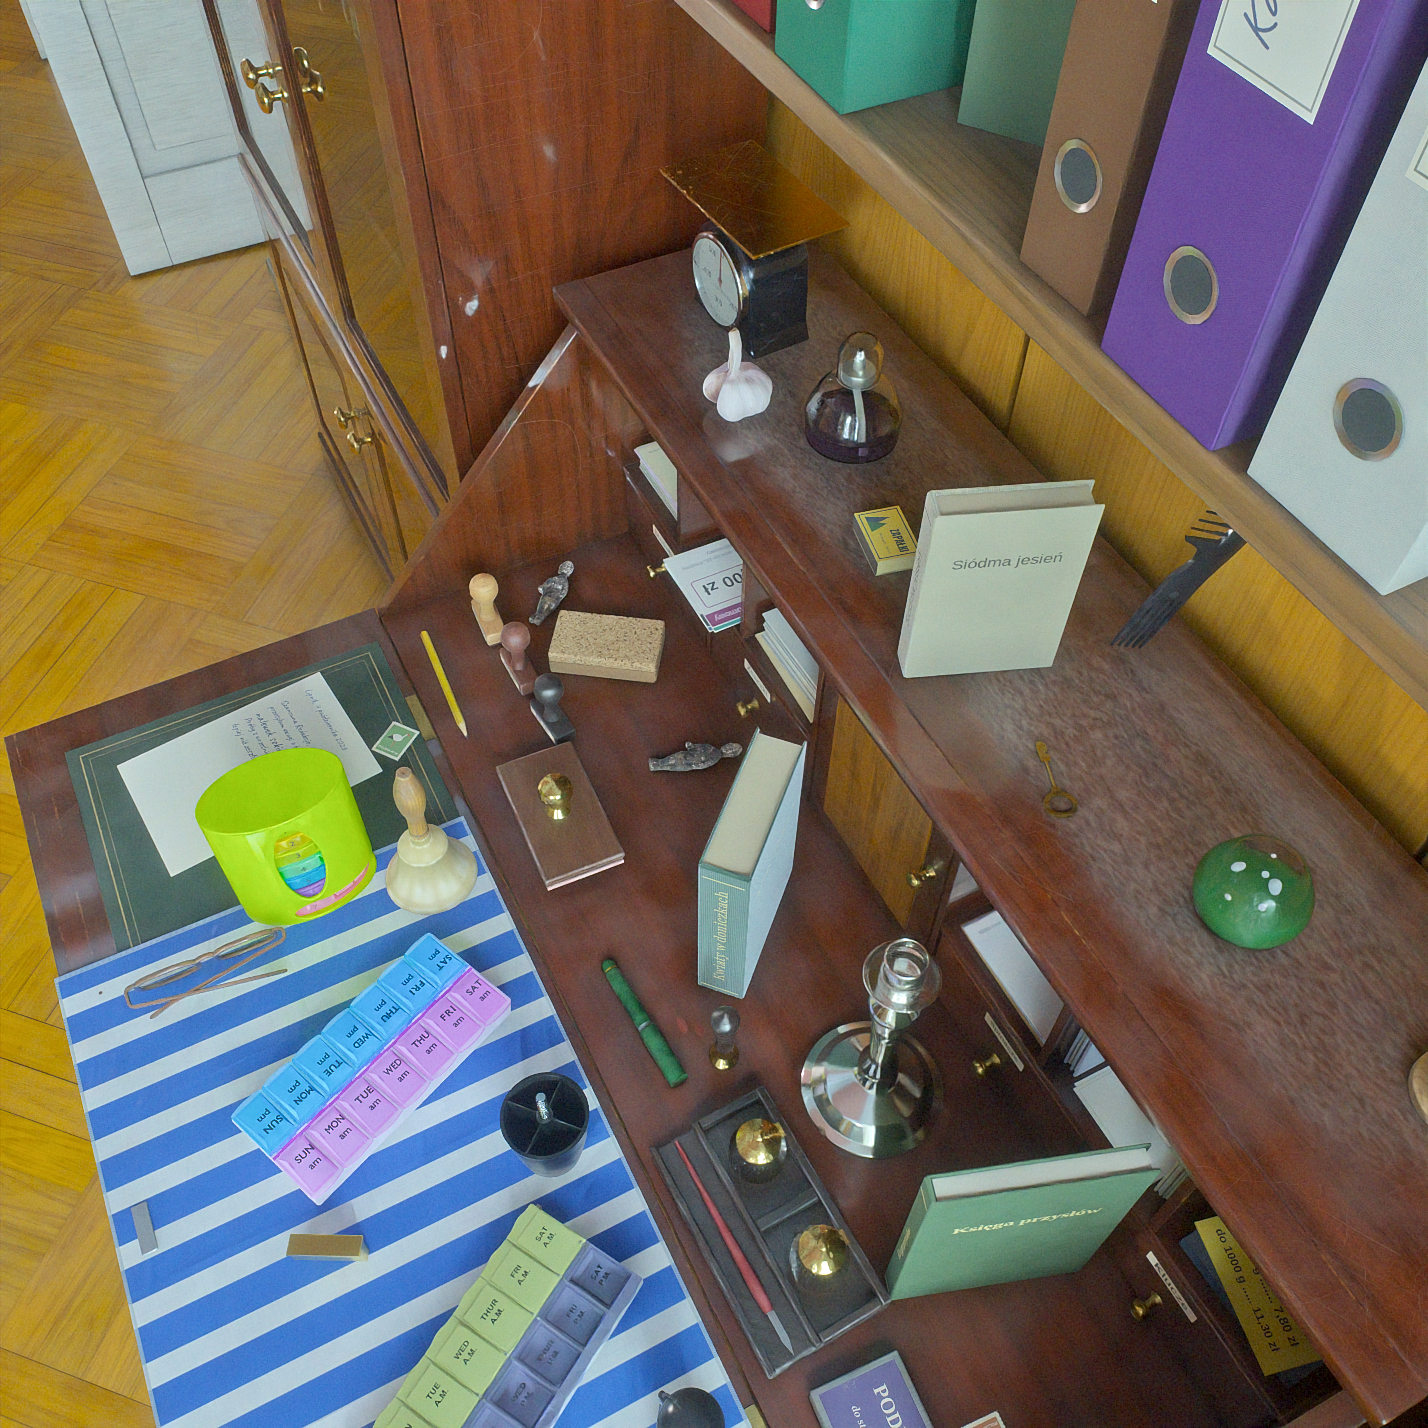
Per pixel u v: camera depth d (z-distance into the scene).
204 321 2.945
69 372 2.832
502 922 1.178
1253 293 0.487
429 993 1.099
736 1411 0.941
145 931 1.172
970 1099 1.083
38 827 1.239
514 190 1.210
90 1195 1.775
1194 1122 0.746
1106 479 1.042
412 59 1.082
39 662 2.340
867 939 1.172
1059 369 1.046
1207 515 0.952
